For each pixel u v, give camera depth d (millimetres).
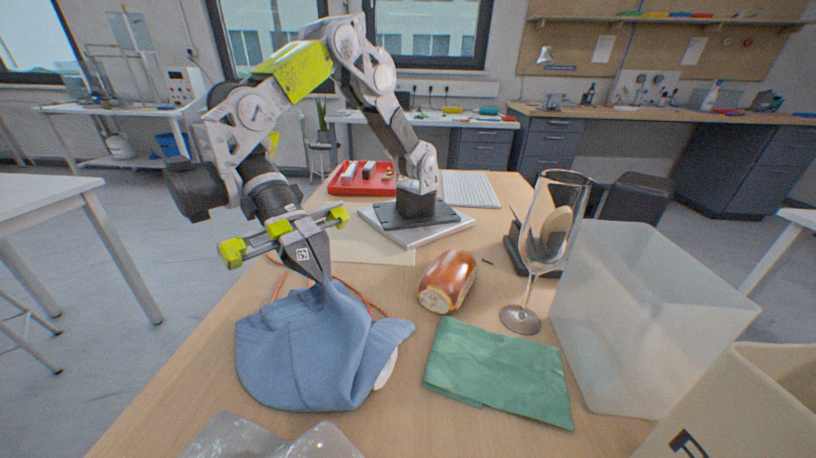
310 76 350
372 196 801
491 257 553
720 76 2688
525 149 2425
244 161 352
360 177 928
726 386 177
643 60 2662
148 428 281
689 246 2258
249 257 323
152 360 1286
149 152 3314
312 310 392
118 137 2963
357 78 406
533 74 2772
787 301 1728
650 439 229
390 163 1011
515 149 2594
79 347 1335
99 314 1511
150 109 2623
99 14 2757
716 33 2532
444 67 2863
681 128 2945
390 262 530
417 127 3098
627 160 3137
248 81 353
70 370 1235
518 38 2651
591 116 2239
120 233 2224
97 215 1145
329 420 292
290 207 348
